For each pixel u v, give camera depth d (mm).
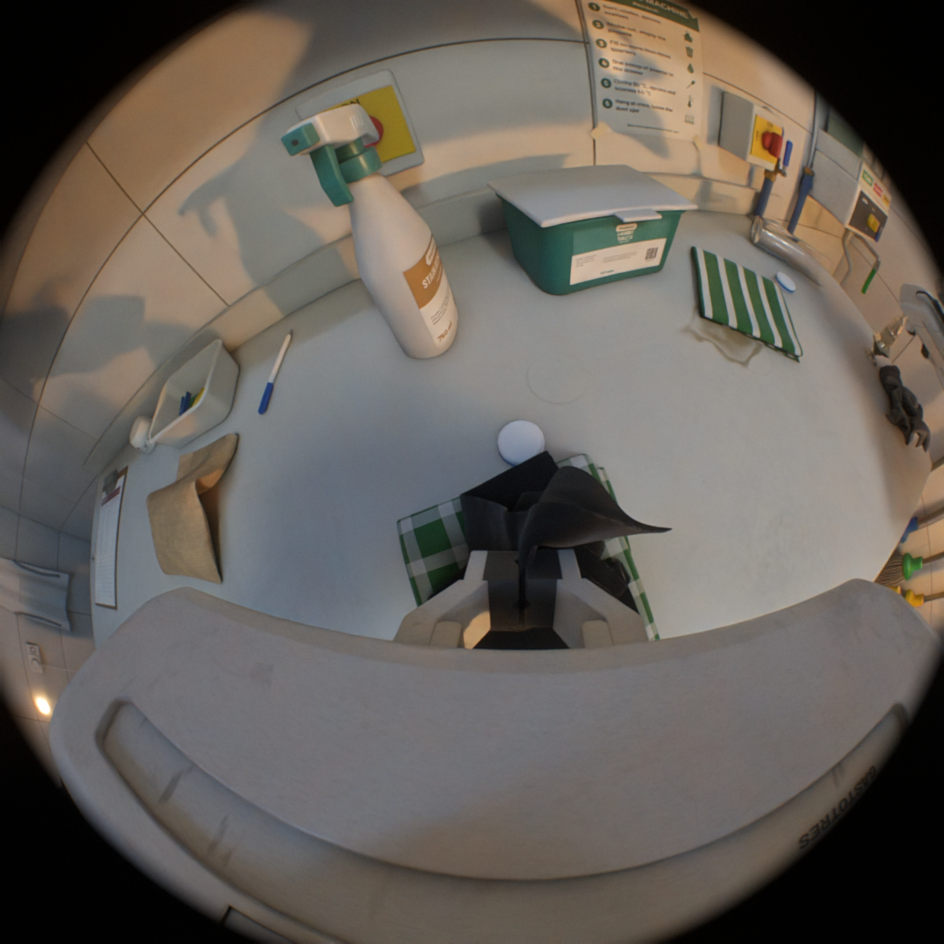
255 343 416
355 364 337
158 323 322
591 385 267
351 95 137
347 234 346
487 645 168
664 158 265
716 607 181
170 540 263
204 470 291
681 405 242
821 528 166
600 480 209
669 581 200
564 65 142
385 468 283
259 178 220
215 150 153
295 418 331
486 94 192
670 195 204
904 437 120
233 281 337
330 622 244
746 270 263
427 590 213
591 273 282
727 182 270
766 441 210
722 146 198
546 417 266
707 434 228
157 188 146
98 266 167
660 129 213
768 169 172
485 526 175
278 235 307
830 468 177
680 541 207
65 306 160
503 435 252
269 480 311
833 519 162
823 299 230
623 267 281
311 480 297
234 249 293
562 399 269
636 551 214
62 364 227
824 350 212
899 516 111
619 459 240
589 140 256
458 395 292
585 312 297
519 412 273
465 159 281
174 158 126
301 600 257
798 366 219
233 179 203
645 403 251
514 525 102
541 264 277
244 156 182
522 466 224
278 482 307
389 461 284
